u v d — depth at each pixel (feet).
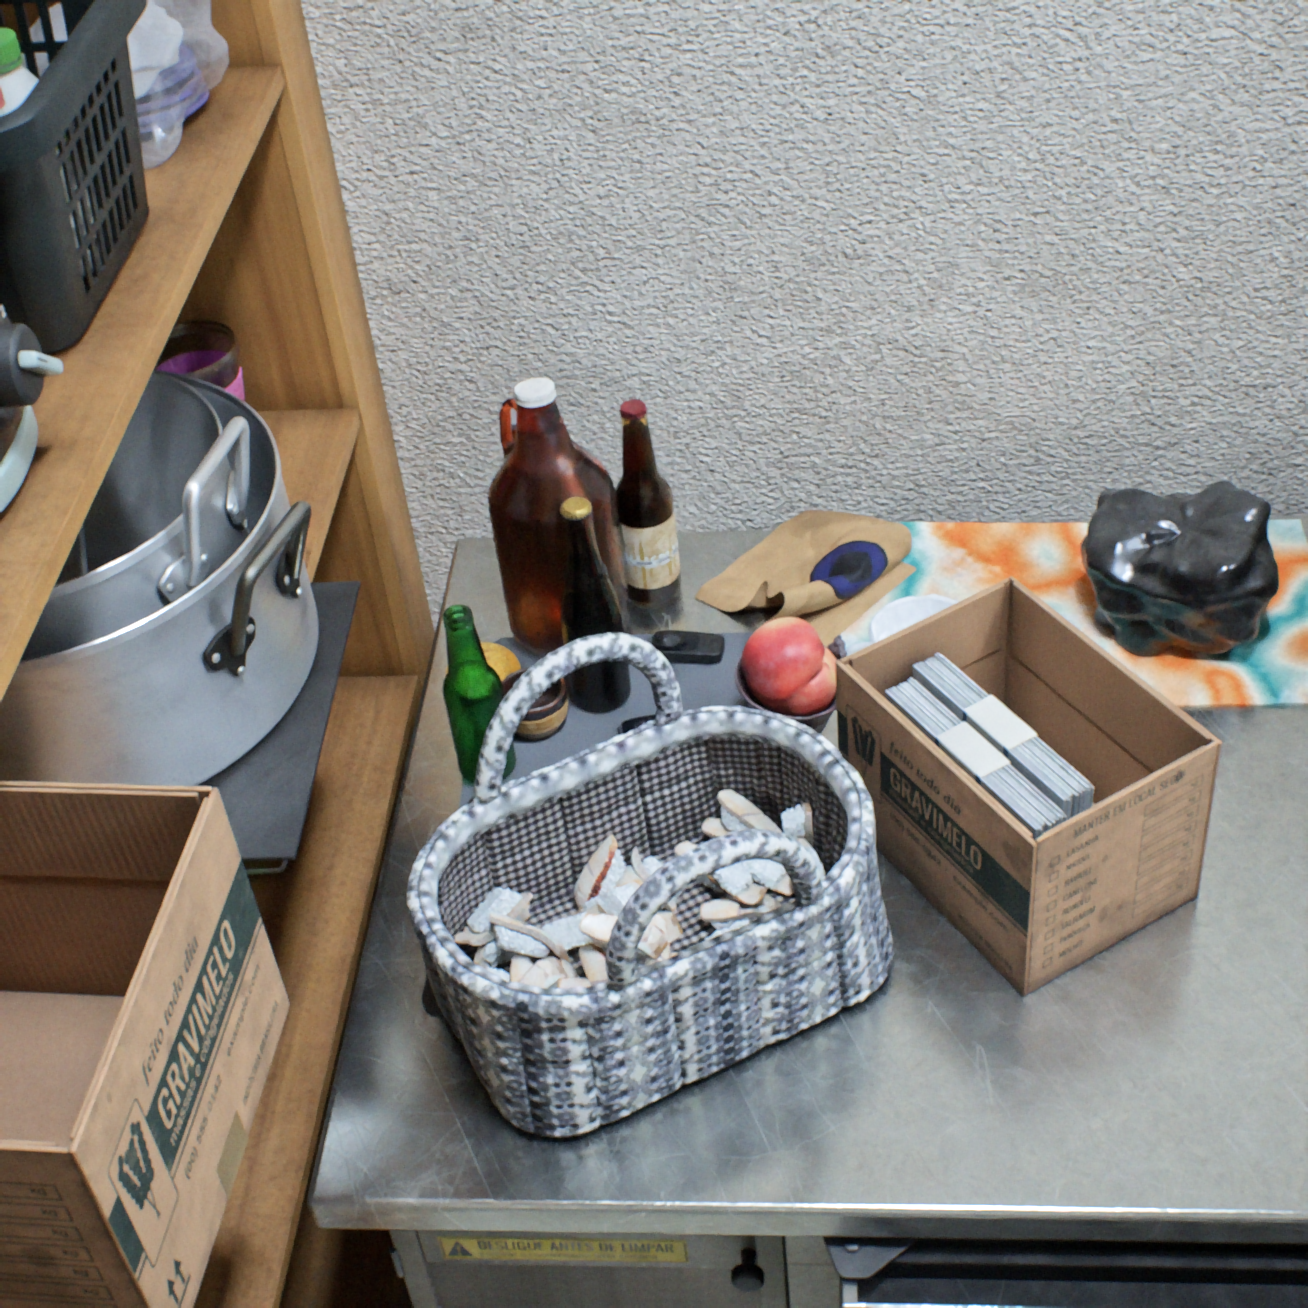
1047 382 6.746
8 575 4.040
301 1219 7.134
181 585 5.071
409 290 6.688
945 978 5.281
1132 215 6.297
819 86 6.080
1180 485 6.996
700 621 6.489
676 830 5.638
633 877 5.503
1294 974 5.185
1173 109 6.045
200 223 5.117
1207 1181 4.745
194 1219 4.112
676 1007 4.847
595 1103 4.923
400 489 7.195
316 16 6.048
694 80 6.098
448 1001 5.005
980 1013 5.183
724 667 6.291
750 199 6.360
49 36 4.954
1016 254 6.423
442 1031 5.303
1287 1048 5.012
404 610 7.243
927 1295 4.877
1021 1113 4.938
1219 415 6.785
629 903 4.527
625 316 6.694
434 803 5.962
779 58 6.029
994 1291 4.868
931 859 5.363
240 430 5.082
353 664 7.447
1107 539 6.090
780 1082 5.076
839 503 7.163
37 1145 3.552
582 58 6.076
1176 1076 4.979
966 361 6.714
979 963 5.309
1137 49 5.925
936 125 6.139
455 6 5.993
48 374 4.141
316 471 6.378
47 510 4.202
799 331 6.682
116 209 4.878
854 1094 5.027
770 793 5.582
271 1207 5.734
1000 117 6.105
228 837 4.277
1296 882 5.420
